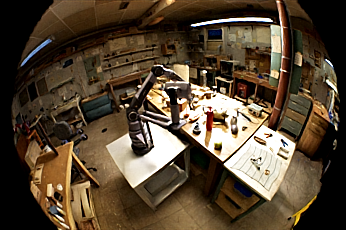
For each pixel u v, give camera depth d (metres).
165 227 0.846
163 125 0.491
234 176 0.623
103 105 2.905
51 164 0.653
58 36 1.278
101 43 2.511
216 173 0.889
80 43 2.189
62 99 2.438
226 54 2.956
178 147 1.007
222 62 2.669
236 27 2.292
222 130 0.916
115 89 3.337
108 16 1.690
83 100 2.613
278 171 0.503
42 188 0.369
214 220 0.857
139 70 3.232
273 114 0.864
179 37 3.740
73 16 0.953
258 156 0.653
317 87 1.057
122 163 0.882
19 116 1.156
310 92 1.164
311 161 0.921
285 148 0.631
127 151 1.002
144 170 0.823
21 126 0.965
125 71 3.299
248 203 0.620
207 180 0.993
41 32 0.569
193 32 3.604
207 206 1.022
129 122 0.862
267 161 0.597
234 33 2.433
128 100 3.691
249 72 2.191
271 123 0.901
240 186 0.690
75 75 2.476
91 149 1.915
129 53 3.139
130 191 1.244
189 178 1.316
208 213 0.945
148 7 1.809
